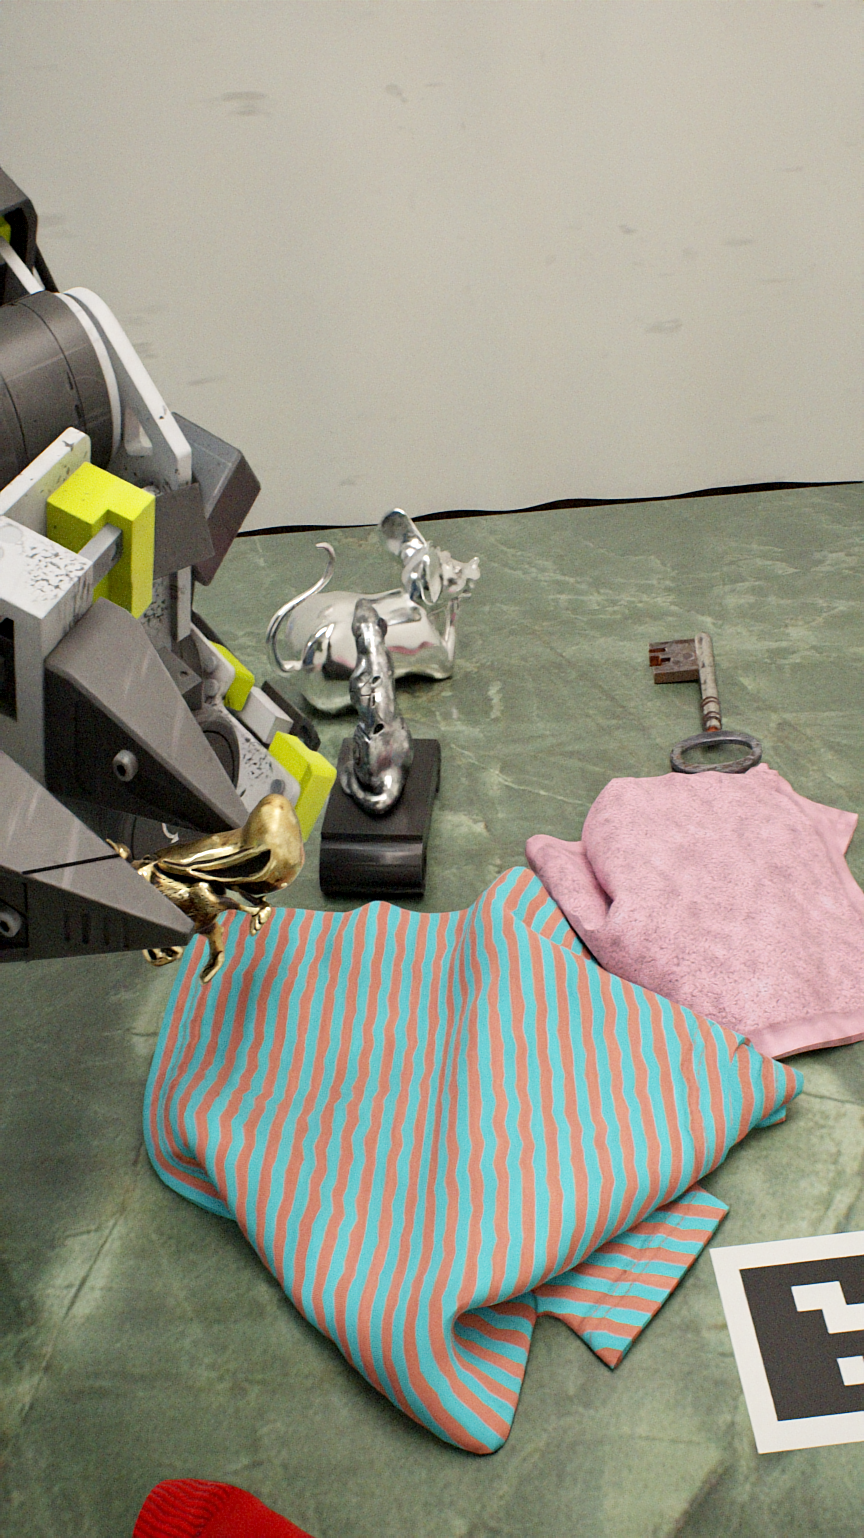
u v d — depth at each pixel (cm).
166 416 48.5
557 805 80.6
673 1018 63.4
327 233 98.2
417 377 103.4
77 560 35.2
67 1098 66.2
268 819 32.7
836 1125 62.5
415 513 107.8
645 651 92.1
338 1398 54.1
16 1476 52.5
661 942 66.7
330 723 88.0
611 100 95.9
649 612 95.7
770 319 103.3
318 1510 50.9
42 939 32.0
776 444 107.6
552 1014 63.2
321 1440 52.9
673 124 96.4
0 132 94.5
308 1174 59.2
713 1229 58.3
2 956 32.3
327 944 71.8
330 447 104.9
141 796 35.2
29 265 50.4
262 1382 54.8
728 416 106.3
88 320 48.1
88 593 35.6
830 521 103.7
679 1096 60.8
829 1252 57.7
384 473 105.8
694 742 83.0
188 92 93.9
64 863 31.5
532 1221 55.3
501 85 94.7
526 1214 55.6
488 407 104.5
